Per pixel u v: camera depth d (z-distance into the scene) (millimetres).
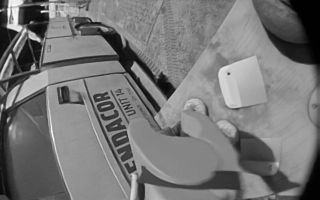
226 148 61
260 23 124
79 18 1879
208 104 318
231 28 189
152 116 958
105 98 904
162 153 74
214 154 61
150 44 1462
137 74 1264
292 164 102
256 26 135
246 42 172
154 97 1126
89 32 1531
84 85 913
